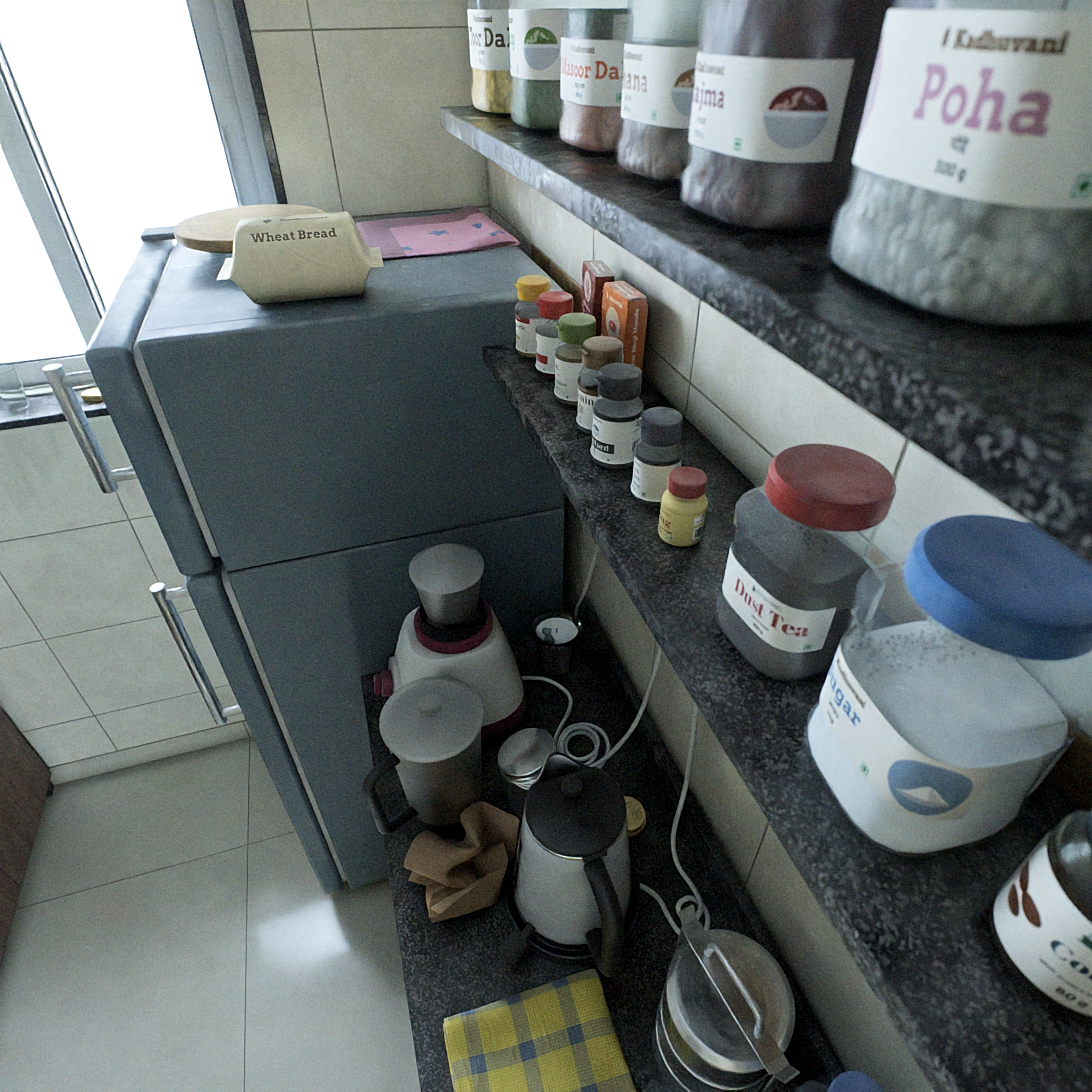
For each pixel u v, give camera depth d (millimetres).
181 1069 1442
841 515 394
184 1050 1468
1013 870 365
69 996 1550
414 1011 817
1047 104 188
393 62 1223
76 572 1612
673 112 385
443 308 918
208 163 1334
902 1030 319
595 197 396
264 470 975
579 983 826
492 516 1150
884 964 330
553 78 561
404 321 912
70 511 1522
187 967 1598
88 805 1926
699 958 694
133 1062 1451
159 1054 1463
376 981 1574
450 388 989
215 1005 1536
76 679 1789
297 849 1824
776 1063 621
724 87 309
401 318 908
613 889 730
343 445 990
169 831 1864
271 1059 1456
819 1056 723
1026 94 190
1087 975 288
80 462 1466
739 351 643
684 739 966
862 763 365
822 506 395
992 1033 307
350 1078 1429
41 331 1436
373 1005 1536
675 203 376
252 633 1139
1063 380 197
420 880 908
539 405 795
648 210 363
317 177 1292
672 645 498
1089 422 177
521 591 1274
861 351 219
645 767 1079
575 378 766
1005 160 200
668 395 803
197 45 1223
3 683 1728
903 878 363
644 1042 791
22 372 1463
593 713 1162
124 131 1265
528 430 778
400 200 1359
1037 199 200
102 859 1803
